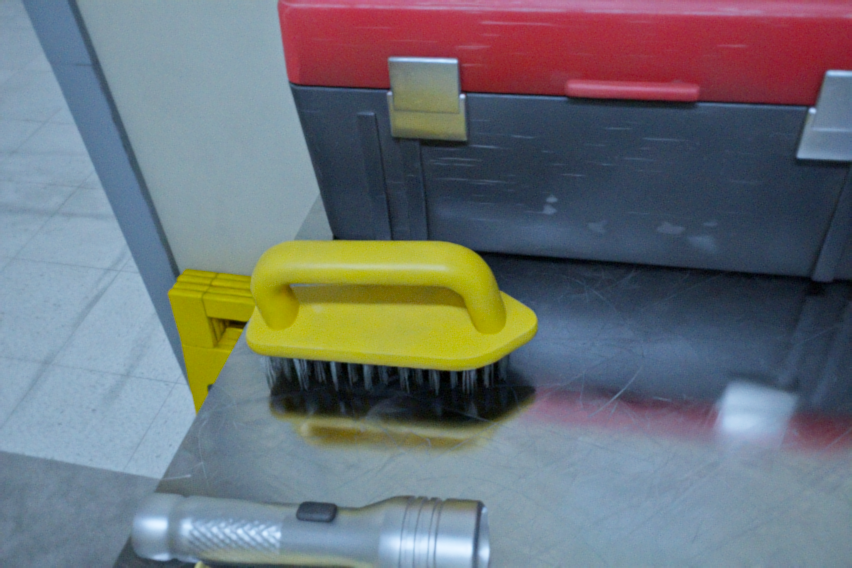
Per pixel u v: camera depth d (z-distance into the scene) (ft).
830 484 1.282
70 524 4.718
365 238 1.789
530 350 1.536
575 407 1.429
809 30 1.274
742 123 1.401
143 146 2.803
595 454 1.354
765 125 1.395
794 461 1.317
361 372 1.525
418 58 1.423
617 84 1.385
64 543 4.628
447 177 1.617
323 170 1.670
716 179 1.495
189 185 2.880
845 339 1.502
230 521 1.191
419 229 1.706
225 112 2.617
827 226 1.522
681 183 1.517
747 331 1.534
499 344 1.397
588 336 1.552
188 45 2.473
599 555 1.220
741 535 1.228
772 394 1.420
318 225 1.867
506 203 1.636
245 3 2.328
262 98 2.544
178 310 3.116
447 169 1.603
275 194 2.812
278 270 1.362
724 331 1.538
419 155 1.576
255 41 2.407
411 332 1.430
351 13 1.412
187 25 2.425
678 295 1.618
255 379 1.530
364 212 1.732
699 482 1.301
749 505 1.264
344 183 1.683
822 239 1.547
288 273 1.360
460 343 1.402
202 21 2.403
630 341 1.535
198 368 3.282
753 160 1.450
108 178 2.896
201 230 3.026
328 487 1.342
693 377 1.460
